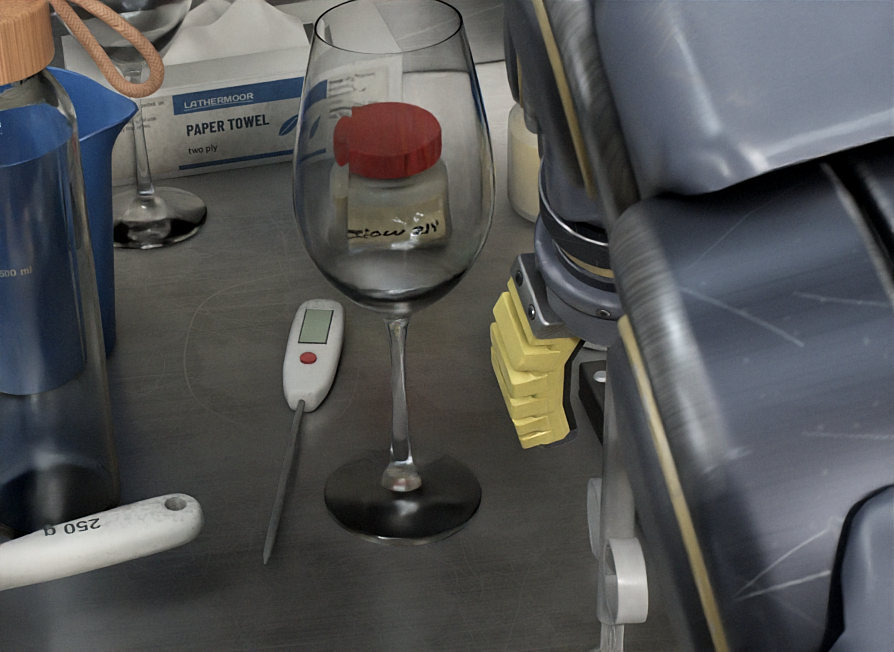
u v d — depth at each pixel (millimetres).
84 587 764
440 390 860
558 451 810
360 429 840
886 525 114
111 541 720
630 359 136
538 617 718
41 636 741
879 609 114
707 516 121
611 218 166
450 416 841
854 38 133
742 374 121
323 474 814
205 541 782
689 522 128
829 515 117
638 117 143
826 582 117
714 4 140
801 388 120
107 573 771
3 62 678
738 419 120
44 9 686
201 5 1087
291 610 738
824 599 118
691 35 140
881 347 119
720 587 121
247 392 877
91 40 685
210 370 897
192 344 919
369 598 739
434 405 850
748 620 120
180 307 952
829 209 128
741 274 126
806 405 119
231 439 845
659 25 143
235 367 897
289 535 779
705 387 122
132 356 916
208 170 1080
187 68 1071
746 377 121
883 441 117
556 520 768
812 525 118
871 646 114
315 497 800
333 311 907
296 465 822
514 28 171
